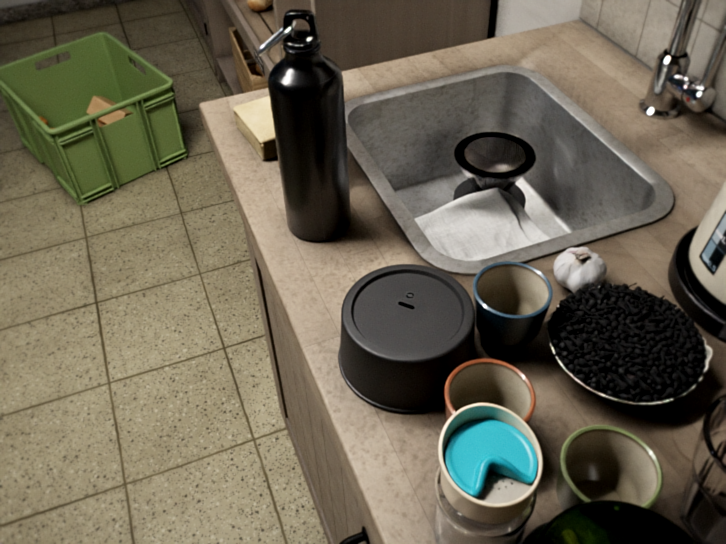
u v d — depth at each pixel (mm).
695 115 941
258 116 916
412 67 1059
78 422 1694
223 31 2695
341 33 1297
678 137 906
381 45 1345
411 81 1030
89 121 2145
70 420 1699
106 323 1920
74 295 2001
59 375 1798
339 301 720
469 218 1021
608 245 766
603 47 1084
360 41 1323
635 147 894
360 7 1277
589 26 1141
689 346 612
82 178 2245
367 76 1044
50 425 1691
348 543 815
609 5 1079
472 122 1074
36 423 1696
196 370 1795
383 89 1016
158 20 3263
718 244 646
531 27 1299
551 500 558
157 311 1946
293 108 665
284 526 1490
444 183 1108
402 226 795
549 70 1039
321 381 648
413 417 617
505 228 1010
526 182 1097
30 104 2506
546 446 592
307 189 732
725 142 895
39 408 1727
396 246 776
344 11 1271
